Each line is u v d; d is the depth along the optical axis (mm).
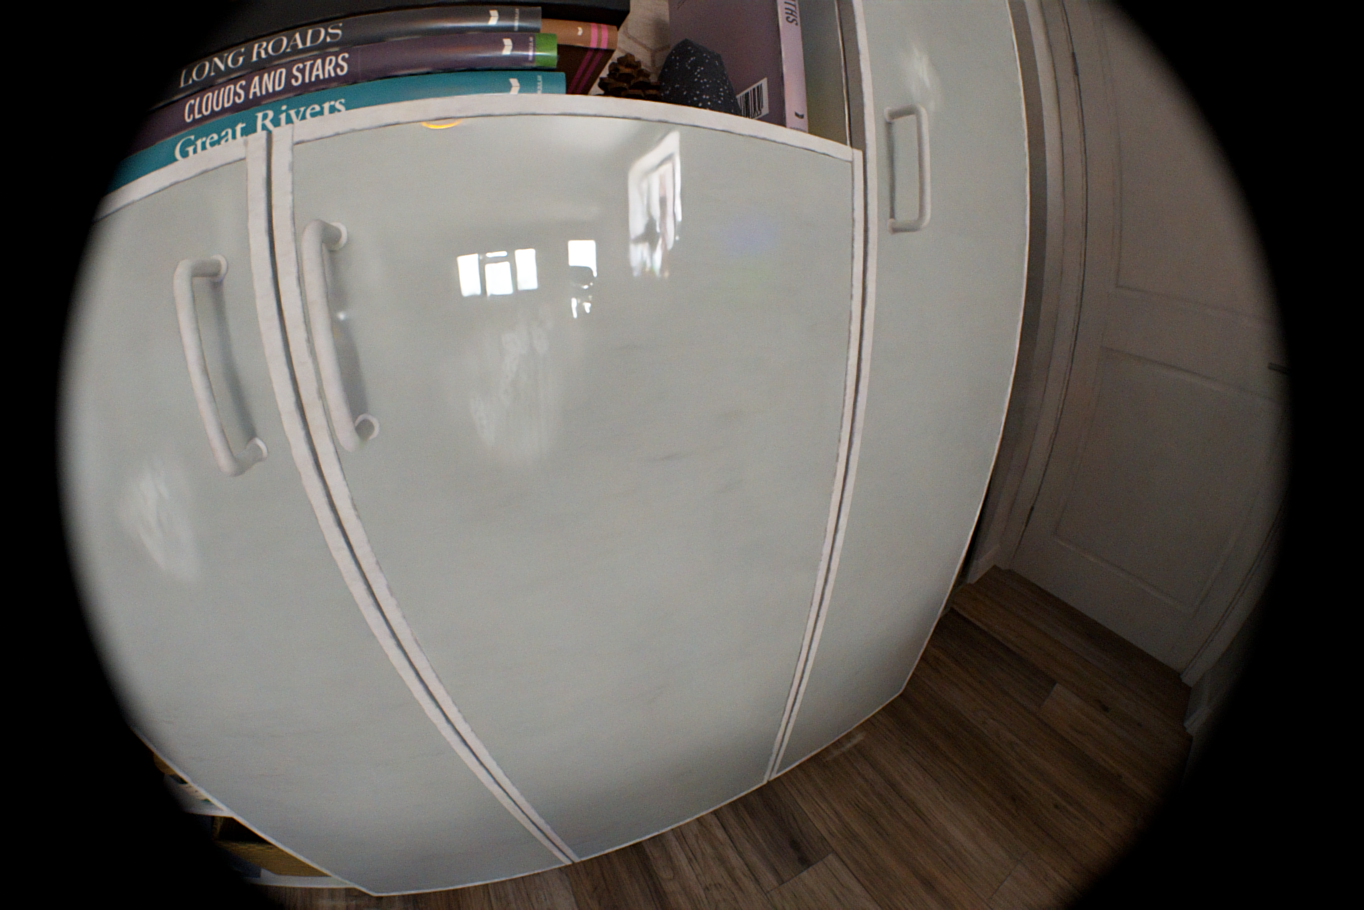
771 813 600
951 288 360
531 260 200
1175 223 489
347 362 173
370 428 181
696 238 235
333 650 210
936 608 647
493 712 286
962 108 295
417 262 175
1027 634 896
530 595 266
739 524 327
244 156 108
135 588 122
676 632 341
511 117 168
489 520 236
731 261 249
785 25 228
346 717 226
